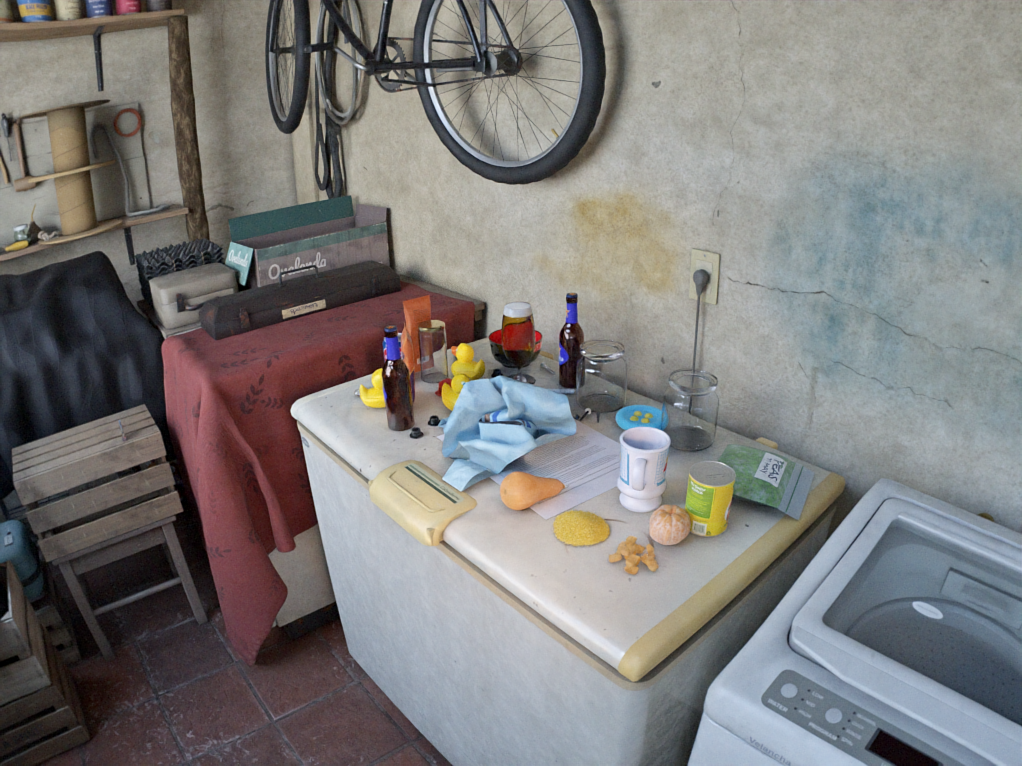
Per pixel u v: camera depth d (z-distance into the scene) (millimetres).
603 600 923
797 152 1184
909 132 989
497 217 1956
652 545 1031
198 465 1608
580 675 926
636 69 1414
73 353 1804
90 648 1859
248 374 1638
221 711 1691
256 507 1765
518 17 1636
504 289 2030
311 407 1536
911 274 1074
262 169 2853
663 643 837
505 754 1238
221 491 1614
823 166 1150
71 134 2005
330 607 2064
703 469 1047
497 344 1663
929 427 1119
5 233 2133
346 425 1445
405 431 1413
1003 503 1017
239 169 2779
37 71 2031
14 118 2032
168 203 2608
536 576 982
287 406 1732
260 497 1763
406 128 2188
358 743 1627
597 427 1405
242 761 1531
